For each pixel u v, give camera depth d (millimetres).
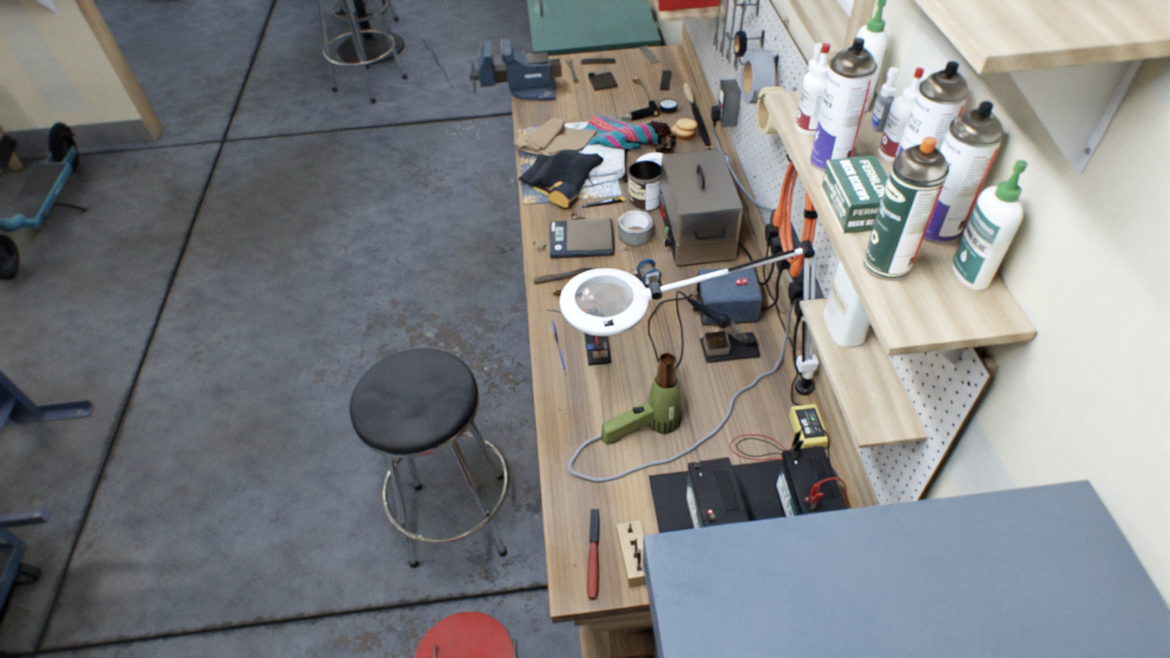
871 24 1217
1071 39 672
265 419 2954
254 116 4395
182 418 2970
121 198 3920
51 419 2982
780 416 1770
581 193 2340
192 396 3041
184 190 3948
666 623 777
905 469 1358
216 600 2476
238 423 2945
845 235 1107
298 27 5108
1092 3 715
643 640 2129
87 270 3561
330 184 3940
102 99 4045
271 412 2975
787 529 841
